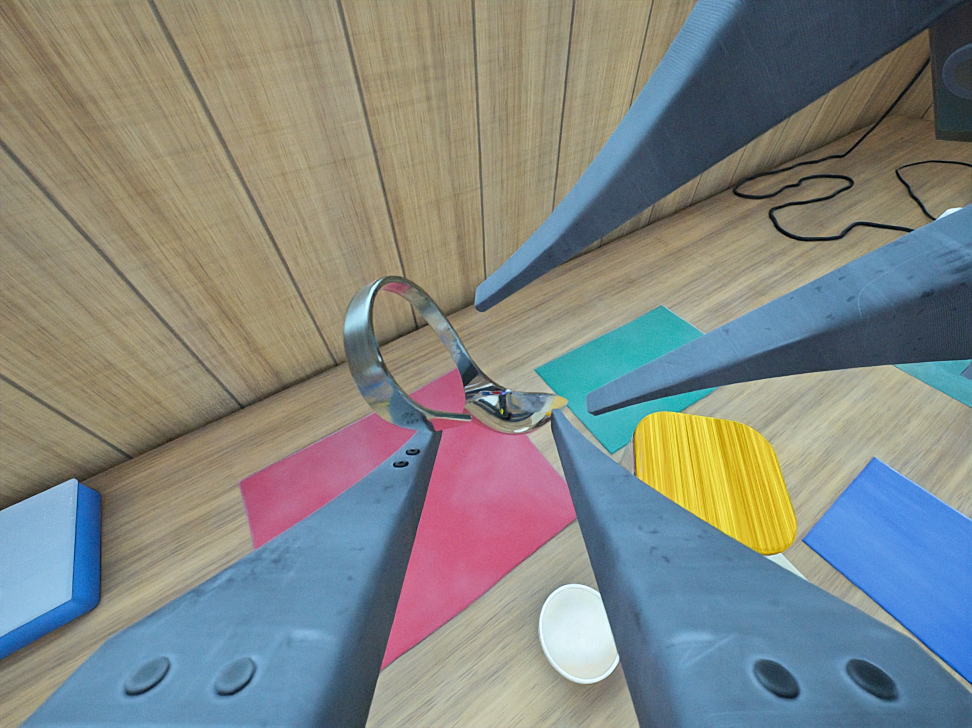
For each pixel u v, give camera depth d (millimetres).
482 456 466
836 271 107
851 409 492
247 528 421
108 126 310
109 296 381
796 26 58
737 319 119
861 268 102
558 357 565
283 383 562
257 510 431
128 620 368
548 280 688
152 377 453
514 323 618
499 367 559
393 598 77
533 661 337
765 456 286
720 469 281
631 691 63
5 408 391
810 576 372
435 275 593
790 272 679
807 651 50
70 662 348
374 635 65
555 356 569
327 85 372
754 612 56
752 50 61
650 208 798
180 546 411
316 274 485
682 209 870
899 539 389
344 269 502
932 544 385
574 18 463
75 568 370
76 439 449
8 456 420
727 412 495
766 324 112
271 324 494
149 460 480
